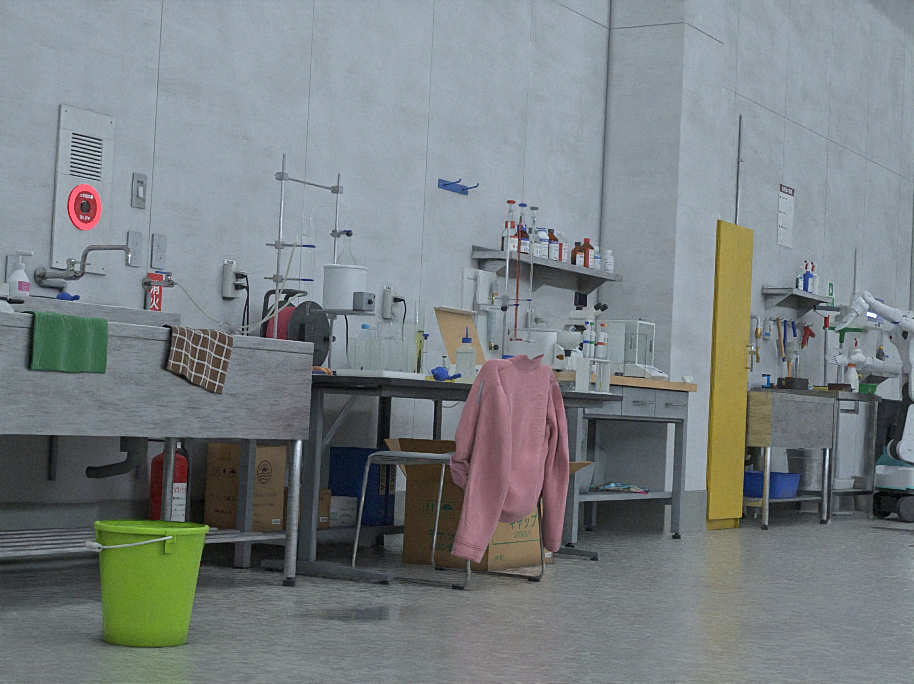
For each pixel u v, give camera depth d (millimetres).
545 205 8791
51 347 4598
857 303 11291
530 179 8646
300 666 3899
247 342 5351
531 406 5995
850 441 13206
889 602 6045
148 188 6152
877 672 4266
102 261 5935
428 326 7824
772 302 11530
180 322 5973
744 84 11155
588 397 7023
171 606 4104
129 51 6053
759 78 11387
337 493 7014
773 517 11374
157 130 6189
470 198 8131
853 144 13136
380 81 7444
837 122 12797
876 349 13734
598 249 9029
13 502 5606
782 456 11902
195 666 3826
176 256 6292
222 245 6522
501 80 8370
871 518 11783
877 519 11789
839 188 12866
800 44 12064
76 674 3640
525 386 5956
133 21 6068
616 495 8255
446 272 7953
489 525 5738
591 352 7217
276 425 5496
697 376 9393
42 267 5692
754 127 11325
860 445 13425
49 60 5715
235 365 5308
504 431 5714
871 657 4544
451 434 8019
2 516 5558
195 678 3662
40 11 5676
